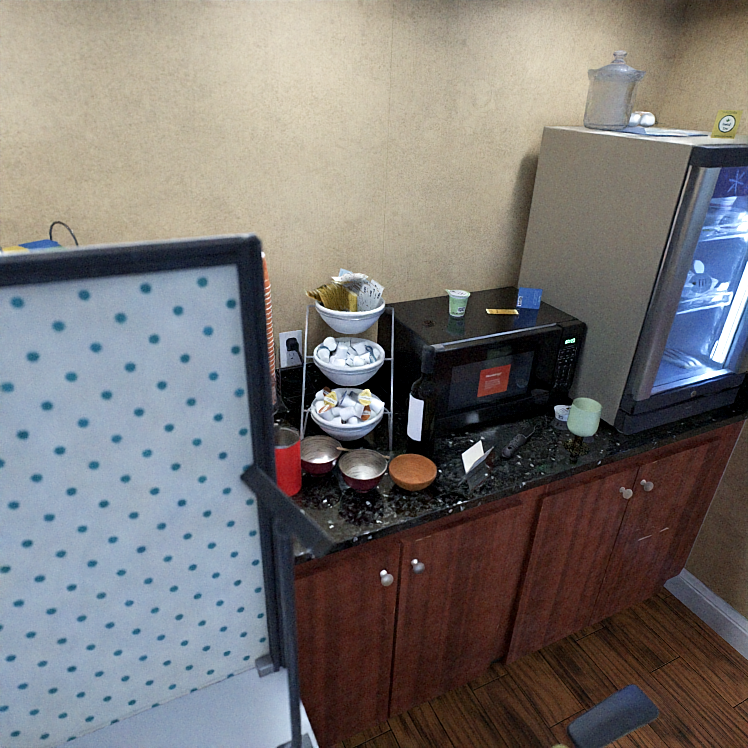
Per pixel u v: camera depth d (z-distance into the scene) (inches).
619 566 74.58
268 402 32.28
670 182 52.93
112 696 38.64
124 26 47.06
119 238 54.14
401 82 59.25
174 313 28.74
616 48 68.85
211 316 29.69
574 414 59.39
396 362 66.20
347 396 58.77
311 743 38.62
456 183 67.55
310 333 68.02
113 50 47.46
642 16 68.43
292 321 66.23
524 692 73.14
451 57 60.39
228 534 36.82
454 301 64.37
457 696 72.37
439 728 68.72
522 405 66.59
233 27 50.48
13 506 29.49
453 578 58.89
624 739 68.27
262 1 50.56
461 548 57.11
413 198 65.94
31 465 28.95
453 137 64.68
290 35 52.75
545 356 64.71
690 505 75.68
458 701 71.79
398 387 66.92
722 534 79.17
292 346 65.70
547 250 69.34
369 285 60.85
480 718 69.96
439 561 56.46
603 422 67.01
